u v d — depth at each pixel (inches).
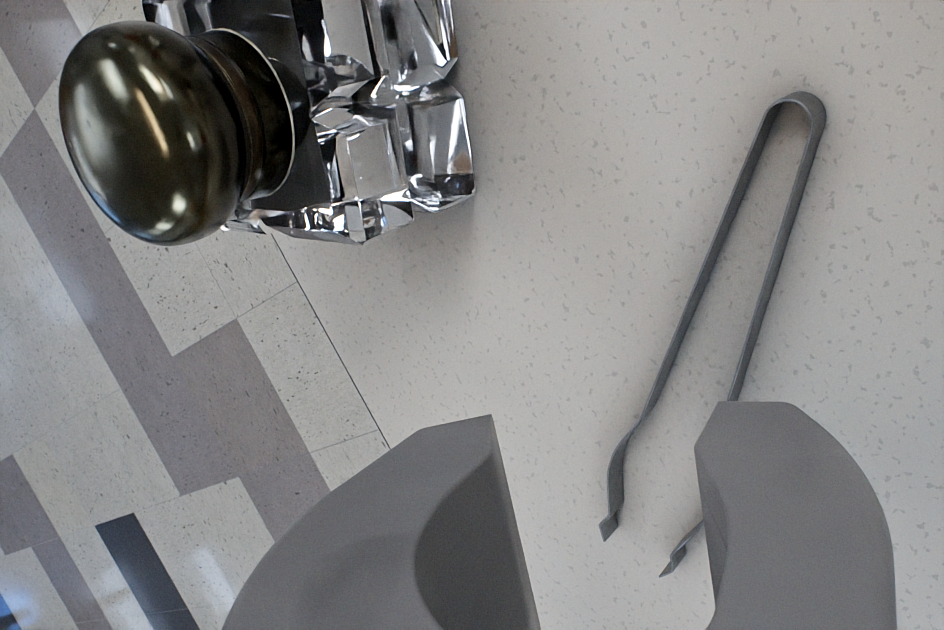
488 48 9.53
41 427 99.49
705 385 9.51
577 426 10.84
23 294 89.04
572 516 11.49
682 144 8.62
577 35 8.85
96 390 87.34
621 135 8.97
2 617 138.60
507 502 6.19
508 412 11.47
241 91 8.22
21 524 116.27
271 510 75.66
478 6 9.41
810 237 8.21
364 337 12.64
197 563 88.50
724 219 8.30
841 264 8.13
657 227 9.13
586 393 10.55
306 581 4.34
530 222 10.09
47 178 77.11
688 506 10.28
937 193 7.42
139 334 77.83
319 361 63.47
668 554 10.74
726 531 4.48
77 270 80.23
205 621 92.69
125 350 80.53
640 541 10.94
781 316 8.68
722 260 8.83
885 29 7.18
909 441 8.38
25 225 83.02
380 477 5.50
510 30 9.29
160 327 75.18
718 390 9.43
